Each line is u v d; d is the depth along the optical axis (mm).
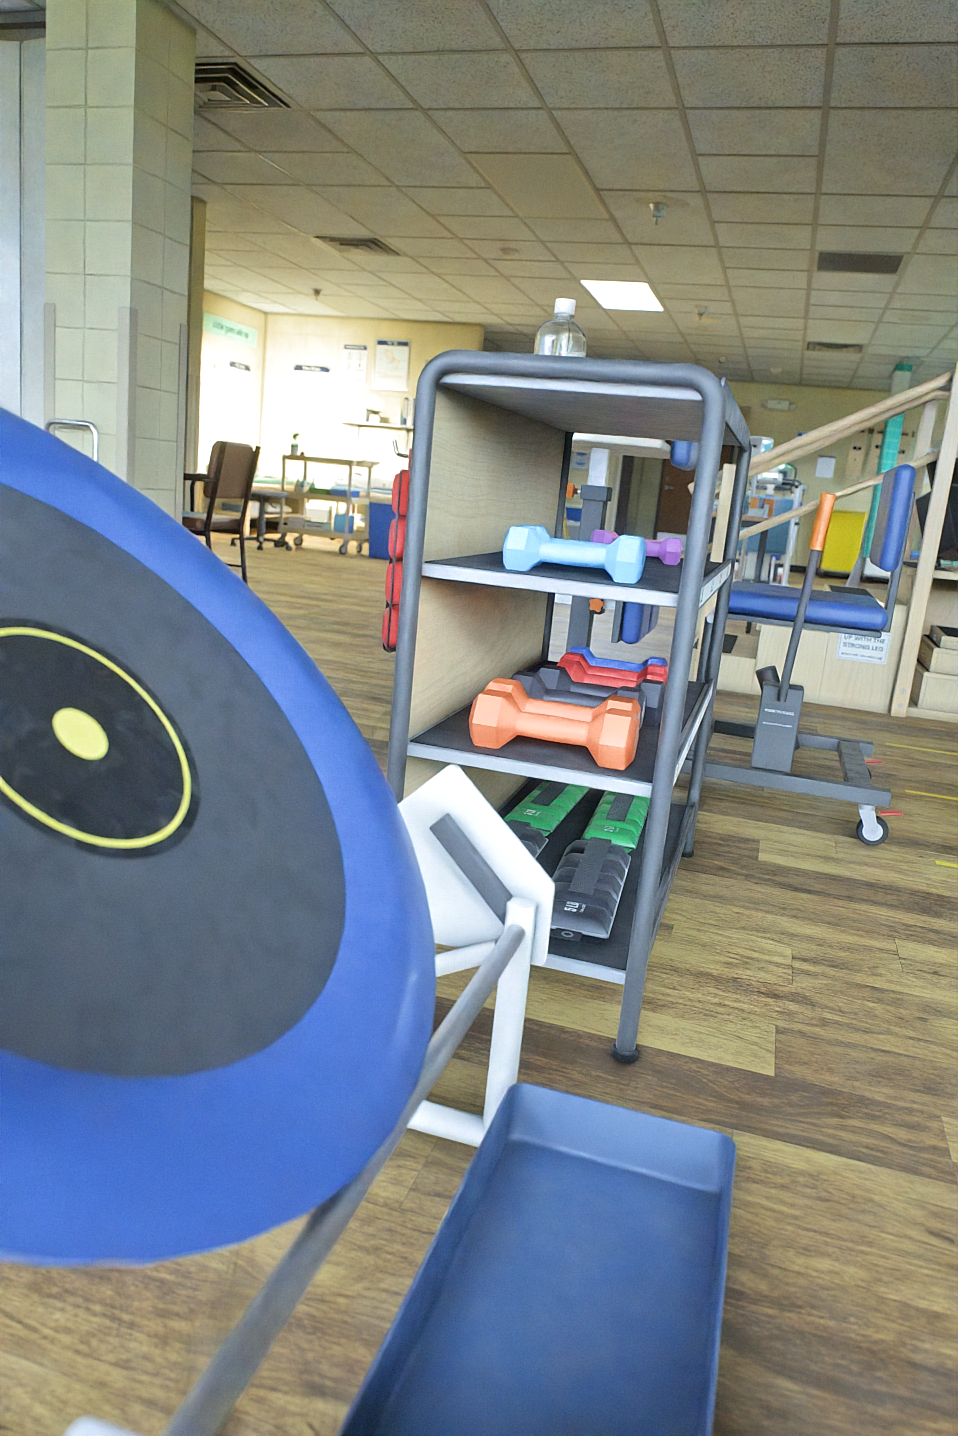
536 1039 1456
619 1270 957
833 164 4906
